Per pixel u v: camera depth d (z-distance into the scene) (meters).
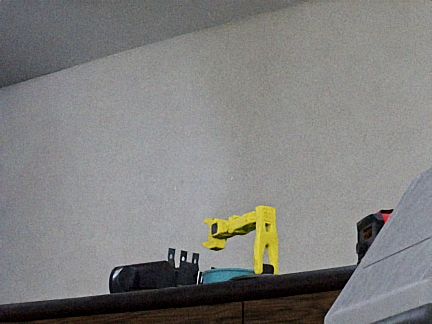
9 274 5.645
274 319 1.926
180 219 5.038
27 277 5.560
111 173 5.350
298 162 4.716
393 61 4.530
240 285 1.970
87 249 5.346
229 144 4.957
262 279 1.951
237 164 4.908
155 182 5.171
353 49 4.661
